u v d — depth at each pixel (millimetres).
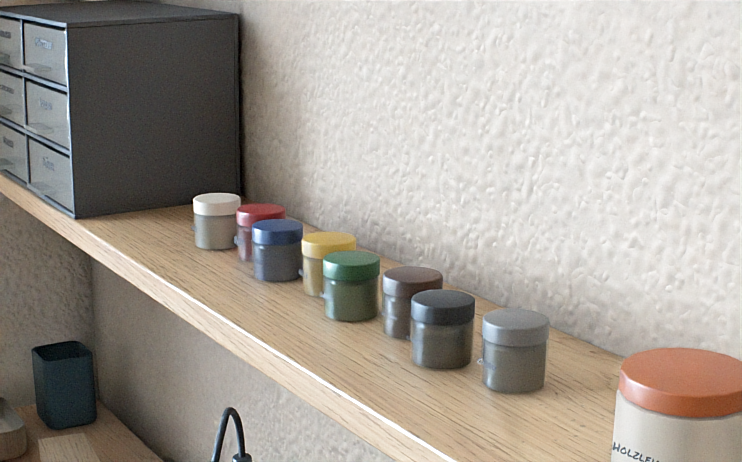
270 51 971
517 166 723
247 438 1112
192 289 780
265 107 991
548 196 703
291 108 954
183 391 1233
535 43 693
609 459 533
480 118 748
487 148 746
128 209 983
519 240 731
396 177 838
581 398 604
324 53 899
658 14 607
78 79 935
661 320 636
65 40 925
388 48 825
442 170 790
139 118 971
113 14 999
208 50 990
